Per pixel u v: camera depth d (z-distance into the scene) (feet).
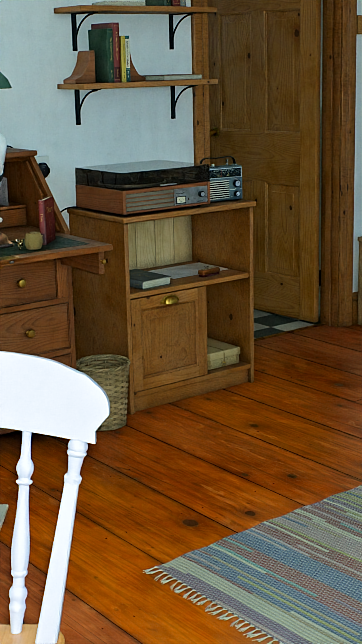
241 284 14.467
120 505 10.727
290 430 12.773
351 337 16.923
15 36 13.023
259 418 13.225
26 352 12.152
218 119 18.725
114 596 8.898
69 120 13.717
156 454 12.093
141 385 13.495
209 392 14.305
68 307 12.393
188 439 12.548
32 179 12.501
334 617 8.442
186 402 13.911
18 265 11.877
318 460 11.801
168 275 14.236
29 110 13.333
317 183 17.265
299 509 10.515
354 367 15.293
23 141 13.362
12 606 5.459
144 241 14.677
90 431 5.307
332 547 9.656
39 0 13.132
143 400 13.628
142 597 8.870
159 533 10.069
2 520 10.341
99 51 13.341
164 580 9.134
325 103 16.921
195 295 13.772
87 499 10.893
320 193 17.991
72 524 5.363
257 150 18.113
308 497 10.810
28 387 5.382
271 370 15.242
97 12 13.058
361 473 11.402
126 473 11.556
